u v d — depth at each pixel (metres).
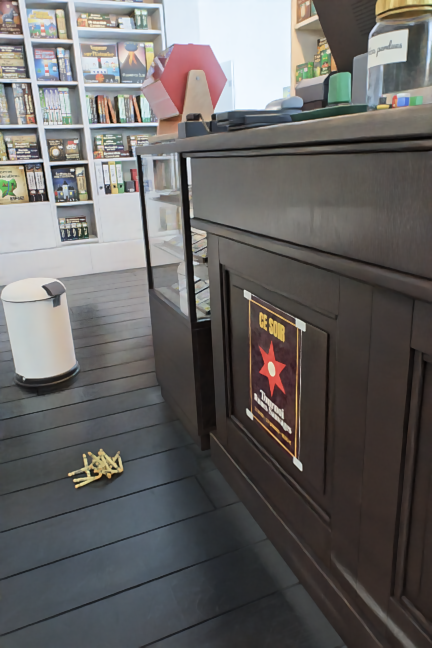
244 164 1.046
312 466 1.075
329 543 1.040
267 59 4.961
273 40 4.930
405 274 0.666
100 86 4.097
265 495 1.301
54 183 4.176
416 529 0.805
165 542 1.312
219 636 1.051
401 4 0.590
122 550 1.293
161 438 1.793
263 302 1.156
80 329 2.989
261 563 1.230
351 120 0.671
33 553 1.298
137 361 2.478
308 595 1.136
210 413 1.656
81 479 1.568
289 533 1.175
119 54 4.097
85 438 1.819
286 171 0.899
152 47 4.172
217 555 1.261
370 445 0.850
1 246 4.134
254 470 1.354
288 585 1.164
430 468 0.751
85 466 1.612
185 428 1.842
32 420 1.965
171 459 1.668
